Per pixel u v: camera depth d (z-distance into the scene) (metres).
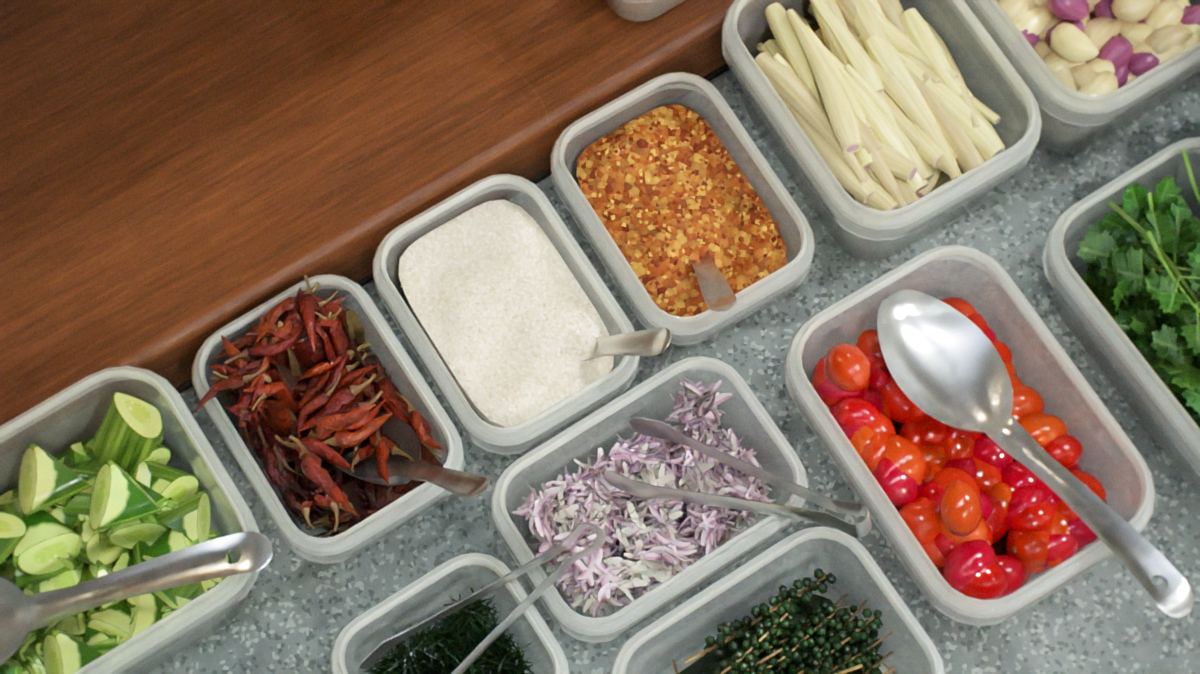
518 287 1.211
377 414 1.214
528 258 1.220
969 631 1.192
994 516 1.168
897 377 1.173
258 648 1.195
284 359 1.200
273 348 1.179
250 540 1.118
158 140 1.239
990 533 1.162
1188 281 1.192
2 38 1.263
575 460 1.189
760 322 1.255
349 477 1.209
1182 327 1.166
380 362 1.225
